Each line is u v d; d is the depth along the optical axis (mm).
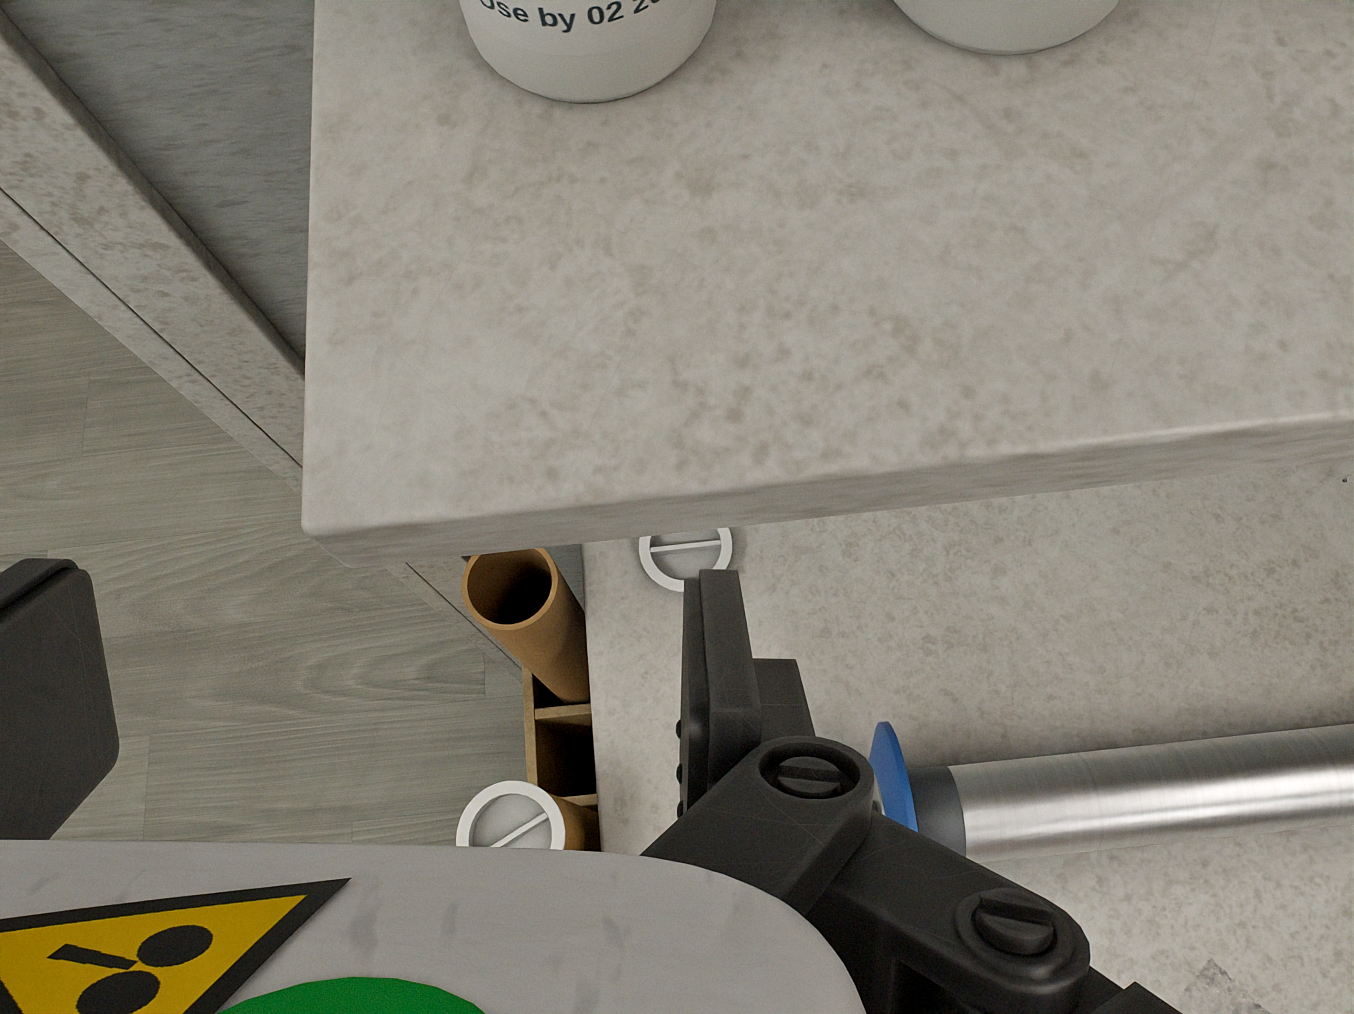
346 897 68
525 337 171
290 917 65
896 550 653
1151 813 527
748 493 165
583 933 65
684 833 87
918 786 539
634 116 185
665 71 182
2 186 417
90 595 138
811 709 623
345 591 1584
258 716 1528
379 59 192
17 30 358
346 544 169
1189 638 626
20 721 123
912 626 636
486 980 60
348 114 188
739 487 162
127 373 1727
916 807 532
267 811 1483
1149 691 617
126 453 1679
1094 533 650
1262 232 171
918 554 651
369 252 178
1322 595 630
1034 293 169
